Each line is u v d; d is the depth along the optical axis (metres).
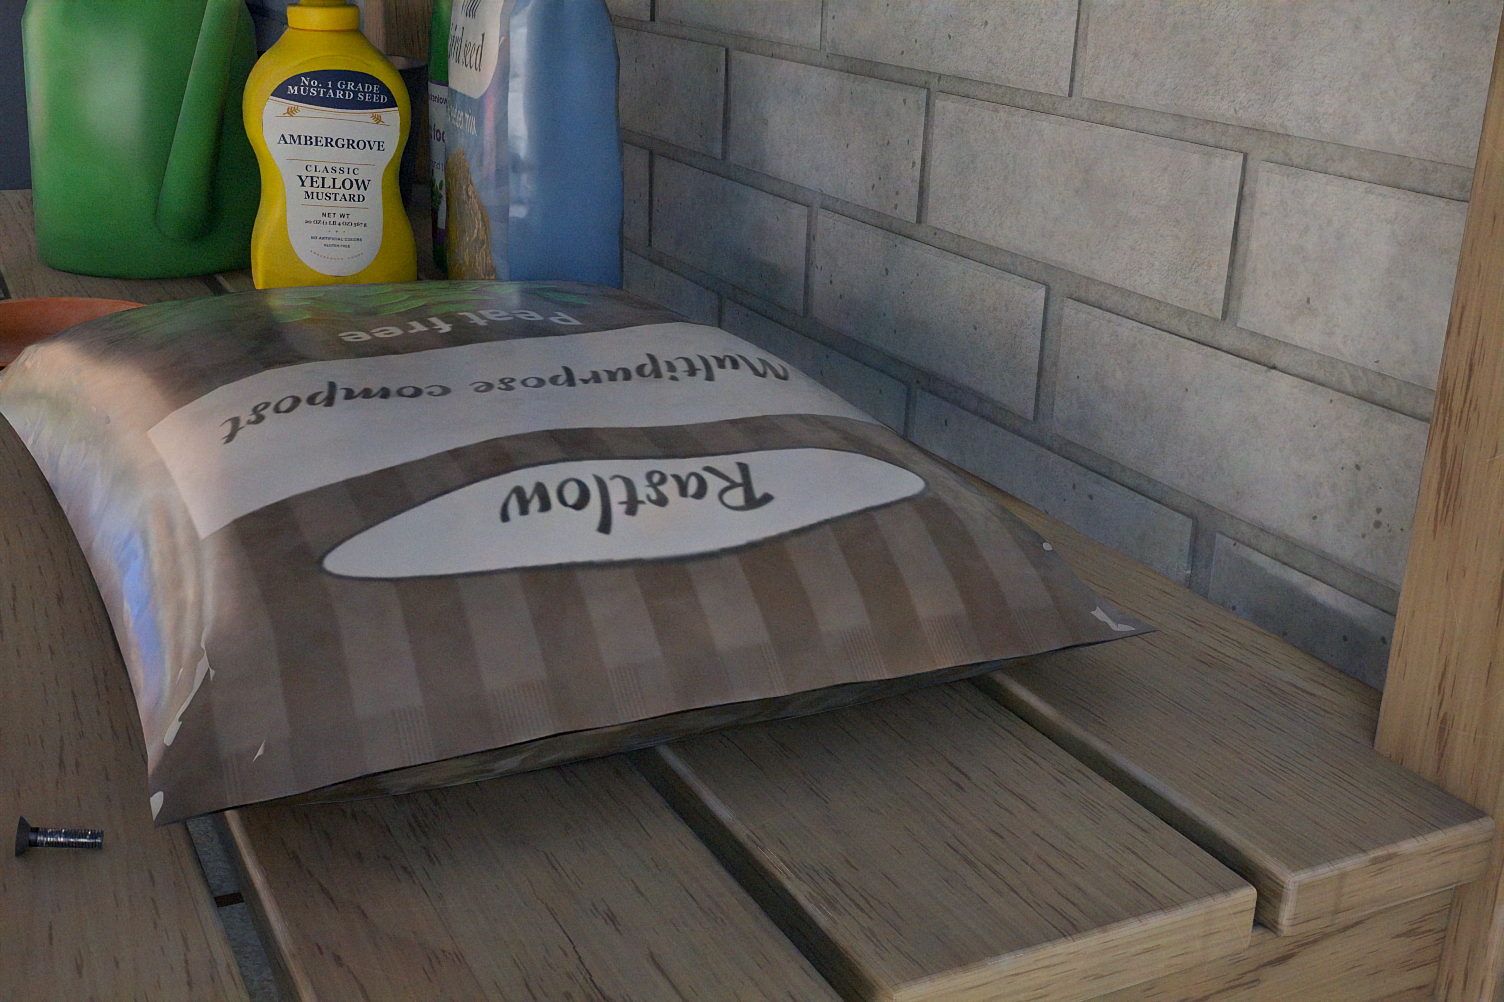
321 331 0.602
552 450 0.499
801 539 0.490
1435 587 0.486
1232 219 0.661
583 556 0.461
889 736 0.511
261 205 0.999
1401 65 0.579
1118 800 0.479
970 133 0.808
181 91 1.038
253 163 1.094
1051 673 0.558
